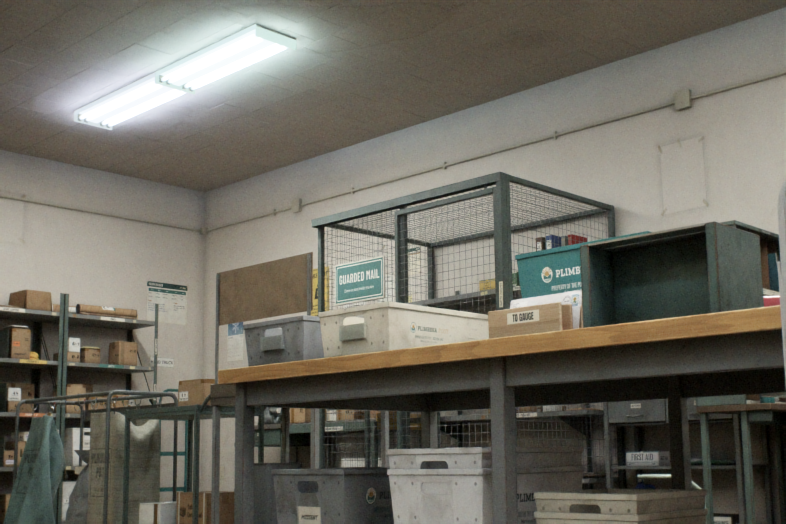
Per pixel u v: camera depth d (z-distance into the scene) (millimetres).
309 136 9428
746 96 6974
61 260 10010
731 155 7010
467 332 3080
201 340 11089
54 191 10036
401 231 7300
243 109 8668
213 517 5896
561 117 8041
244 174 10653
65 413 9322
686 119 7275
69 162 10136
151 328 10657
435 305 8353
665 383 3198
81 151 9783
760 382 2985
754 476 6683
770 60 6878
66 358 9382
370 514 3025
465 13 6861
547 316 2535
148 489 7026
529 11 6844
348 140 9567
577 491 2676
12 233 9680
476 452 2626
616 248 2486
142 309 10604
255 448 10296
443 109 8752
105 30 7046
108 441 6773
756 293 2340
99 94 8272
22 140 9423
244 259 10720
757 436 6695
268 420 9357
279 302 5668
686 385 3148
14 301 9366
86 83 8028
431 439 3852
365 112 8799
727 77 7085
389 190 9307
